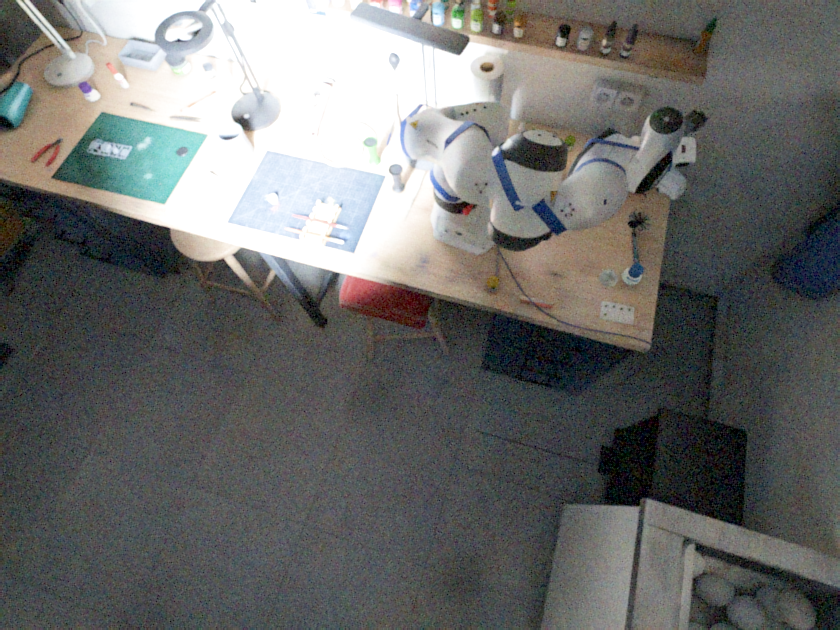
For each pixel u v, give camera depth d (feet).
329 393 6.236
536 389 6.191
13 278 7.065
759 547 2.841
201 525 5.624
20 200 4.922
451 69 4.508
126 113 4.959
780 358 4.862
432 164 4.512
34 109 5.015
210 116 4.912
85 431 6.111
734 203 4.995
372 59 4.679
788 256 4.386
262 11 4.545
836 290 4.307
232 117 4.825
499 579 5.322
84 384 6.368
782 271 4.412
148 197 4.494
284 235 4.283
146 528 5.625
